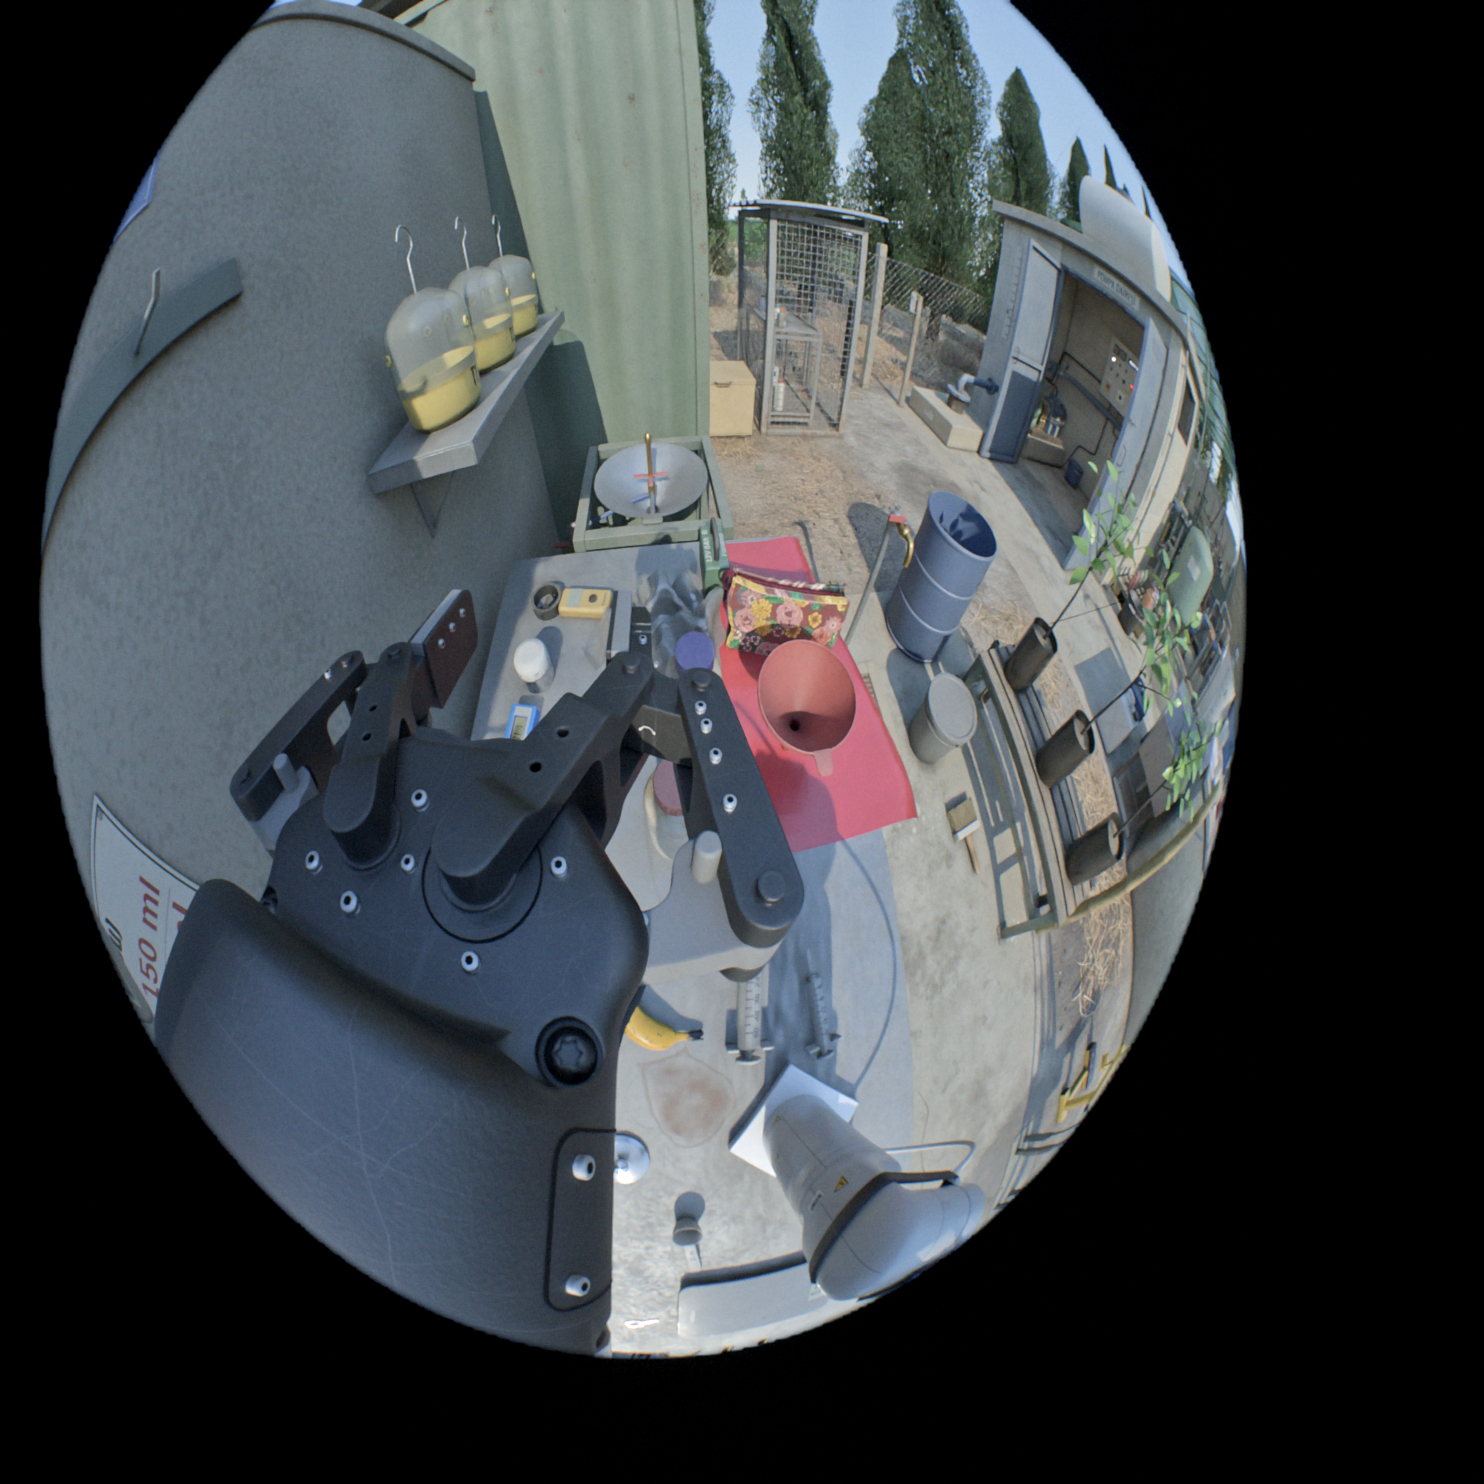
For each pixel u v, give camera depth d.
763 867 0.052
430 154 0.420
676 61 0.505
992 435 2.460
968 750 1.184
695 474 1.031
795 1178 0.112
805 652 0.478
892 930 0.337
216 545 0.181
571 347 1.089
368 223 0.326
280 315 0.220
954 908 0.840
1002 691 0.958
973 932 0.753
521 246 0.874
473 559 0.782
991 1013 0.519
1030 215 1.151
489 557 0.867
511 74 0.495
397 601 0.505
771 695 0.466
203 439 0.150
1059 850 0.549
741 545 0.790
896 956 0.314
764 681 0.461
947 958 0.741
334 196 0.239
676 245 0.891
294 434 0.280
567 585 0.769
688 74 0.529
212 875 0.121
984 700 1.282
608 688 0.089
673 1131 0.232
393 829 0.052
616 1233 0.129
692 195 0.777
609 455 1.168
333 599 0.362
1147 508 0.810
